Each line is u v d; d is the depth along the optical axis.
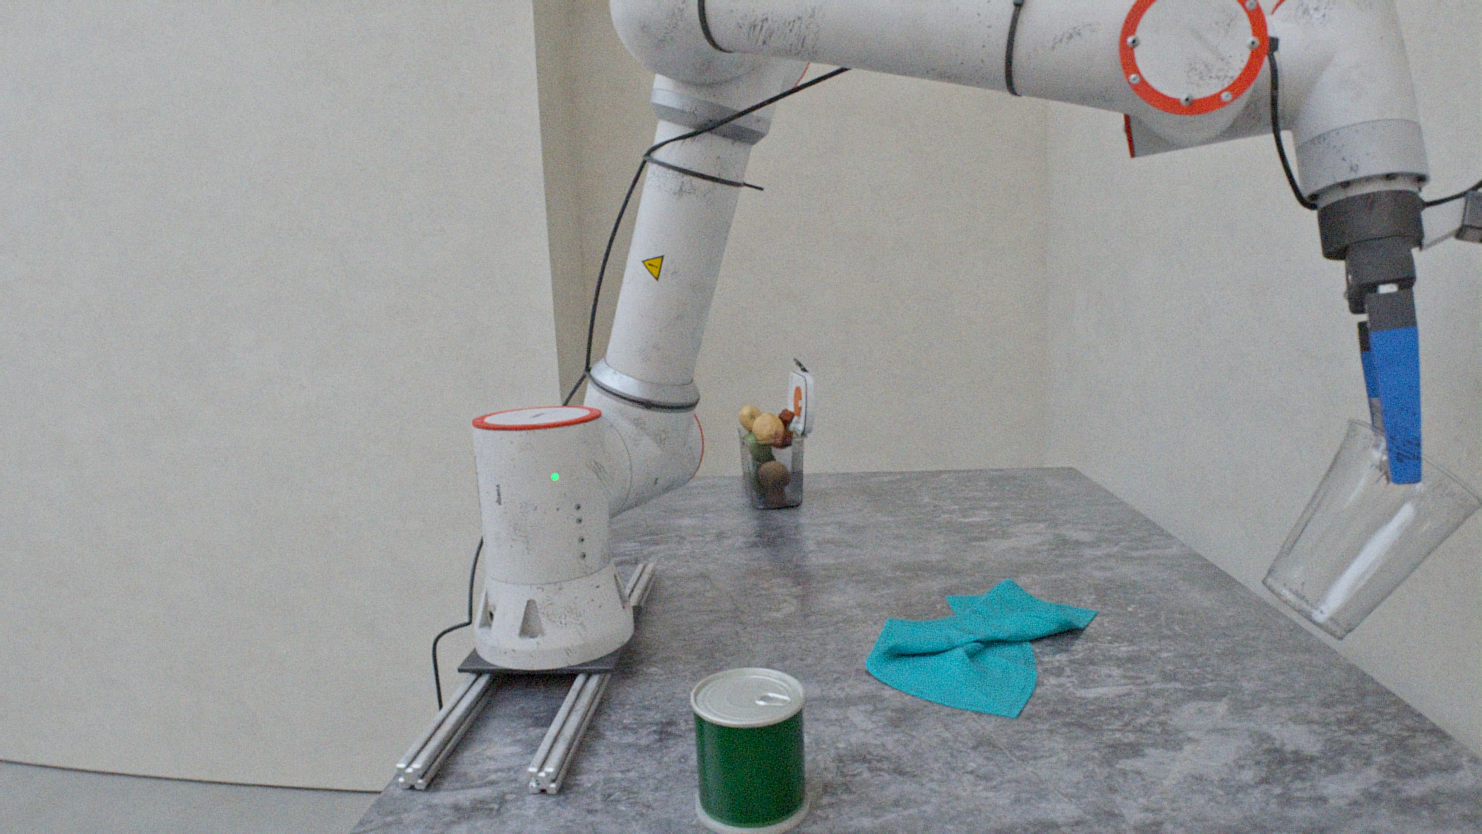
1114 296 1.490
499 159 1.623
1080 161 1.627
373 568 1.788
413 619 1.803
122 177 1.673
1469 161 0.642
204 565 1.815
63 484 1.806
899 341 1.923
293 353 1.716
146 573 1.829
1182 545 1.040
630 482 0.798
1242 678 0.690
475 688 0.705
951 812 0.543
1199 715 0.638
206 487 1.782
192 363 1.734
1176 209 1.227
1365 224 0.485
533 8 1.574
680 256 0.780
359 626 1.815
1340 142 0.488
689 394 0.845
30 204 1.696
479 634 0.752
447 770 0.617
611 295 1.945
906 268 1.894
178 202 1.675
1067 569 0.980
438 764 0.616
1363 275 0.461
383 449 1.740
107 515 1.811
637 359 0.814
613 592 0.768
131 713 1.900
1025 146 1.832
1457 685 0.675
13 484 1.816
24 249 1.714
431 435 1.728
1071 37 0.473
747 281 1.920
